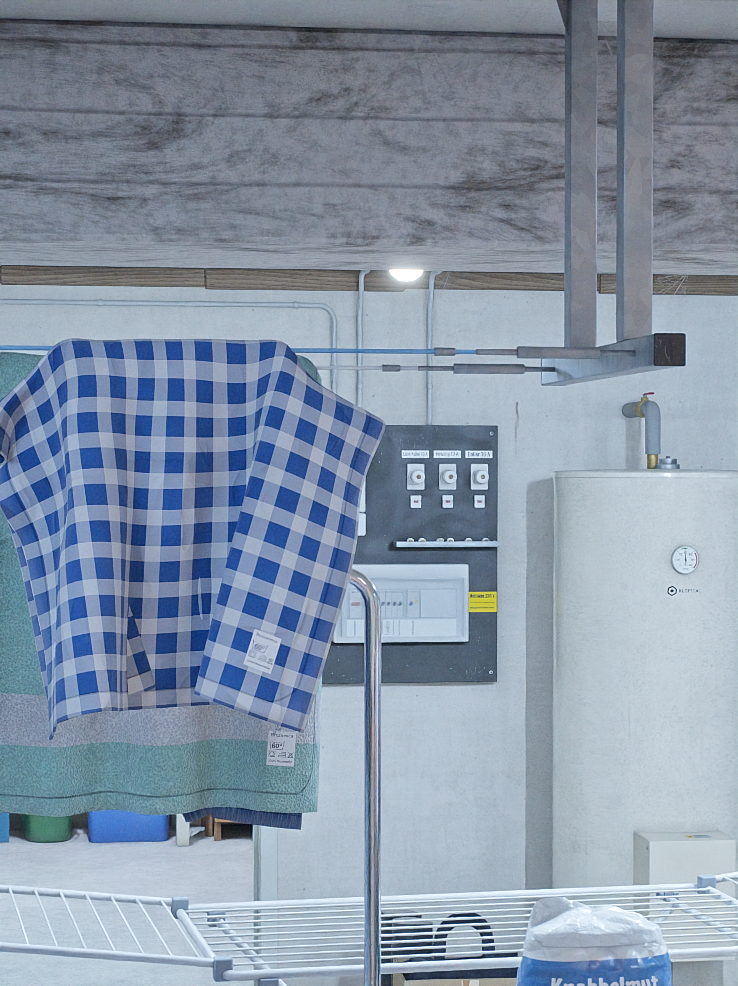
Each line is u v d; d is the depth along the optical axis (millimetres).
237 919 8165
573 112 2370
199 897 8581
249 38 3016
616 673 6333
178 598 2039
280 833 6790
